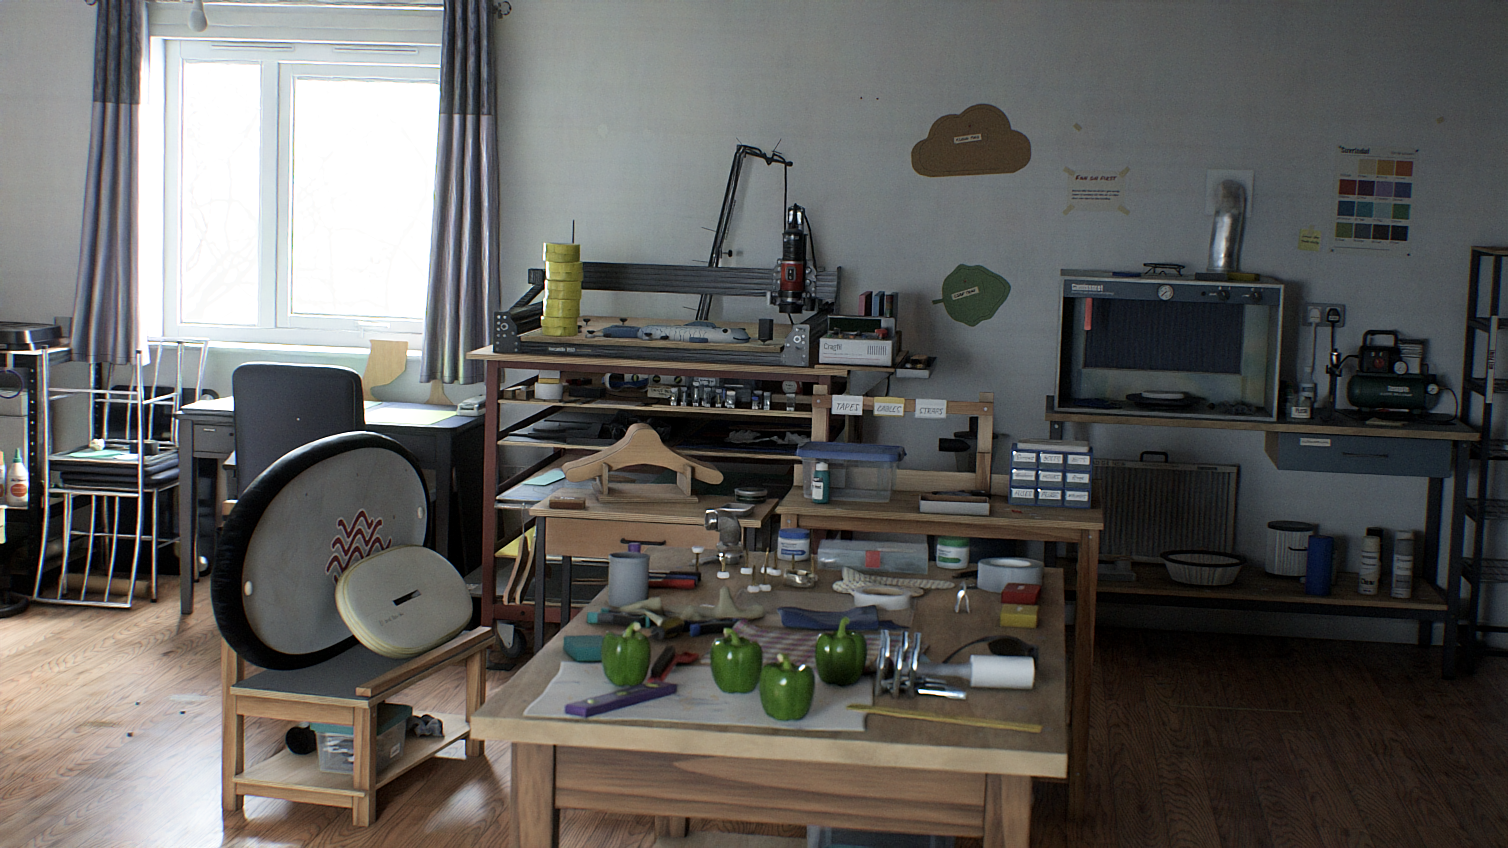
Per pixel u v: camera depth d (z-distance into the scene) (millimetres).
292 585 6013
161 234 9232
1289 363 8608
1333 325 8518
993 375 8751
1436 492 8507
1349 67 8466
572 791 3632
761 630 4256
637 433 6517
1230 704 7577
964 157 8675
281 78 9136
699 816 3610
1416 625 8638
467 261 8781
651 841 5876
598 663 3956
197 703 7132
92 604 8472
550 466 8426
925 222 8721
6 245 9188
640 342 7590
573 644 3982
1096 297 8102
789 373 7517
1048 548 8173
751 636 4205
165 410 9162
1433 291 8514
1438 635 8631
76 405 9223
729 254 8573
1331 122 8495
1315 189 8528
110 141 8891
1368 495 8623
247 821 5925
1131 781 6595
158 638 8025
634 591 4433
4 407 8946
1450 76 8424
